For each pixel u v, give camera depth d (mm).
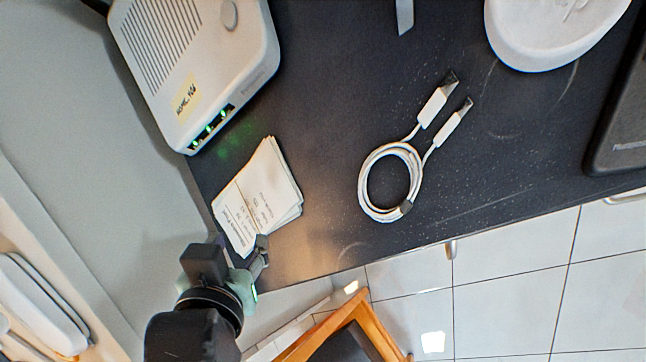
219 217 331
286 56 222
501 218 225
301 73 224
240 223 324
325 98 227
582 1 140
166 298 326
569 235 580
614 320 635
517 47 159
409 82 201
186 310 129
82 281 241
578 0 141
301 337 931
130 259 290
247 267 192
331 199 272
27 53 223
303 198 283
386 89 208
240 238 336
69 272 232
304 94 231
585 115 176
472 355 836
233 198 308
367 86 212
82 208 252
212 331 121
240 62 212
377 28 192
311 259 322
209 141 289
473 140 205
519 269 653
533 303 684
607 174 181
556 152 191
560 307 664
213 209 331
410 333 880
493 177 213
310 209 287
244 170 284
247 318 467
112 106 283
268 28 199
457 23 176
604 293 613
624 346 657
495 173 211
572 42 148
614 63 161
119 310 268
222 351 130
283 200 285
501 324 746
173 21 214
